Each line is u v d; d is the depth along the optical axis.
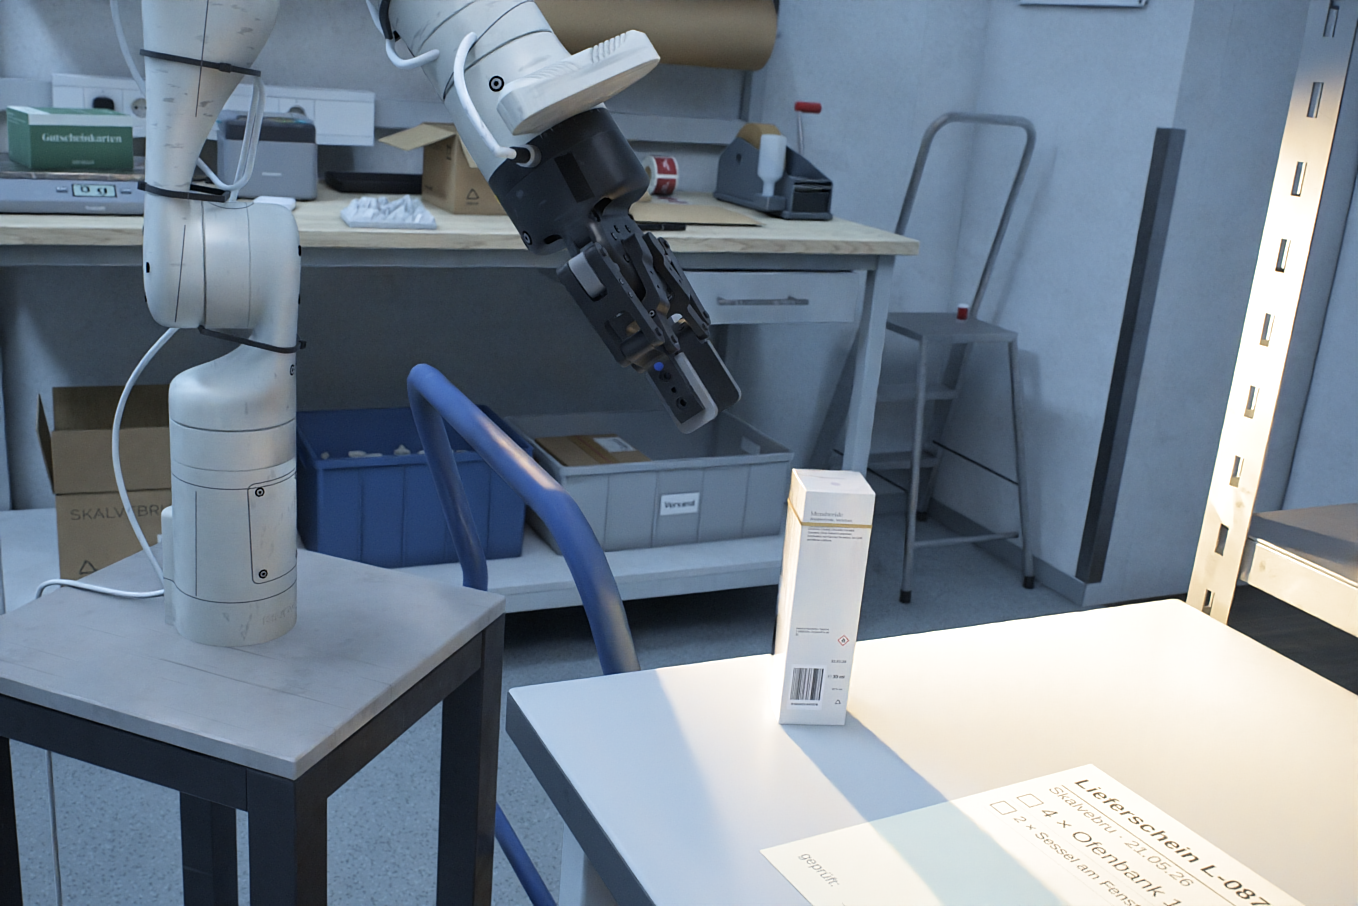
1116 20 3.081
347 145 2.899
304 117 2.575
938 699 0.765
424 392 1.118
